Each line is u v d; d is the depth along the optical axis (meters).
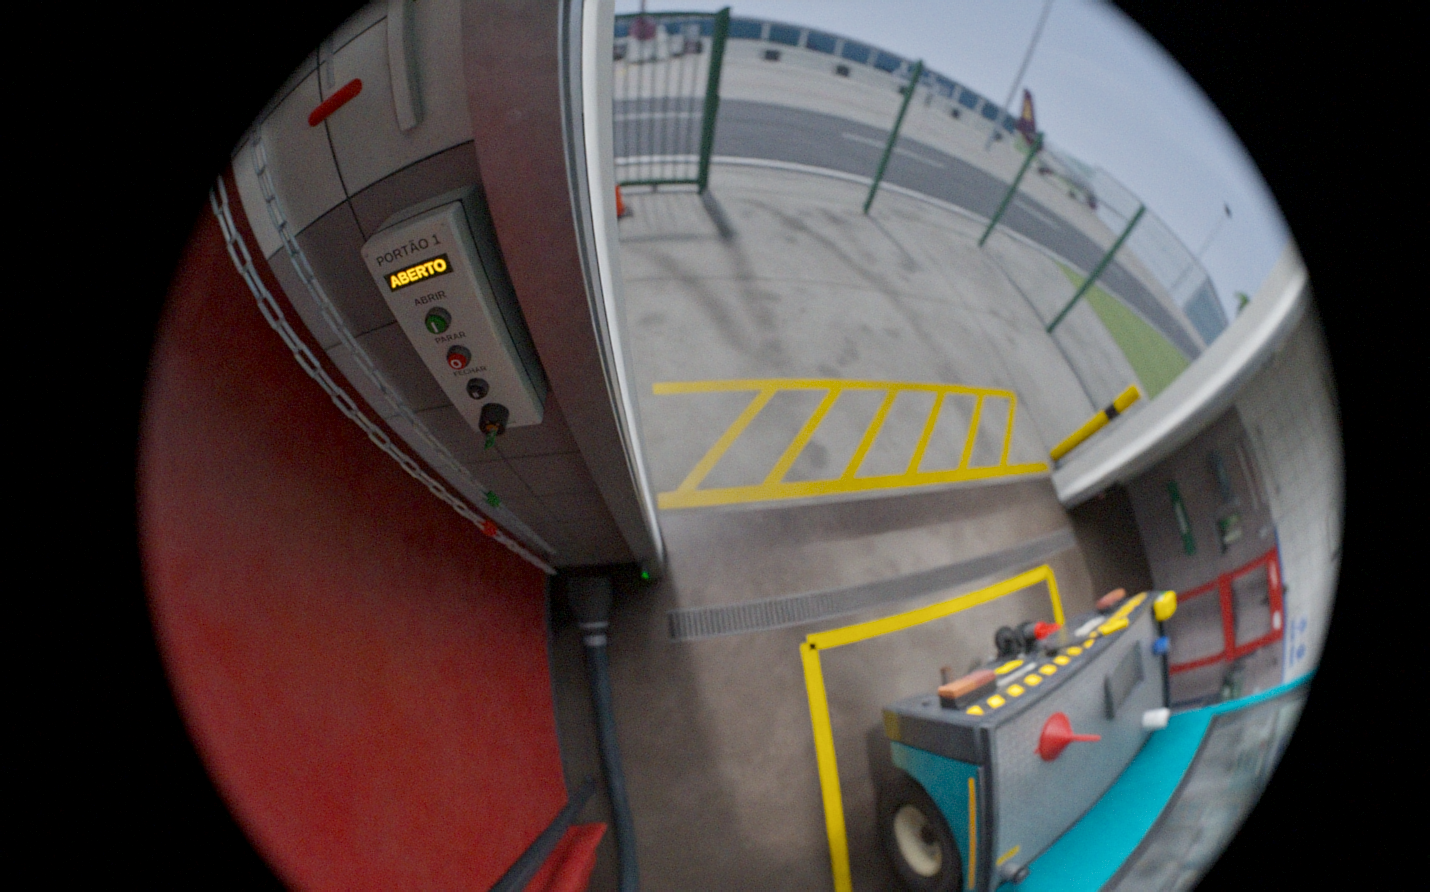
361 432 0.370
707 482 1.804
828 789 1.260
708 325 2.259
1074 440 2.023
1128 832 0.291
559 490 0.861
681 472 1.808
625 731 1.285
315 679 0.198
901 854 0.962
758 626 1.551
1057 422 2.477
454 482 0.730
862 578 1.700
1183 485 1.655
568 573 1.530
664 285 2.393
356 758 0.211
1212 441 1.280
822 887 1.014
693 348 2.157
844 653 1.541
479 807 0.442
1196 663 1.093
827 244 2.961
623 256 2.515
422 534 0.535
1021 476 2.131
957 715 0.827
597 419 0.511
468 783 0.448
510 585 0.916
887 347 2.419
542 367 0.491
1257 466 0.754
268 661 0.126
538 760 0.796
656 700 1.363
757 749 1.322
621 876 0.826
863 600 1.653
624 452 0.606
